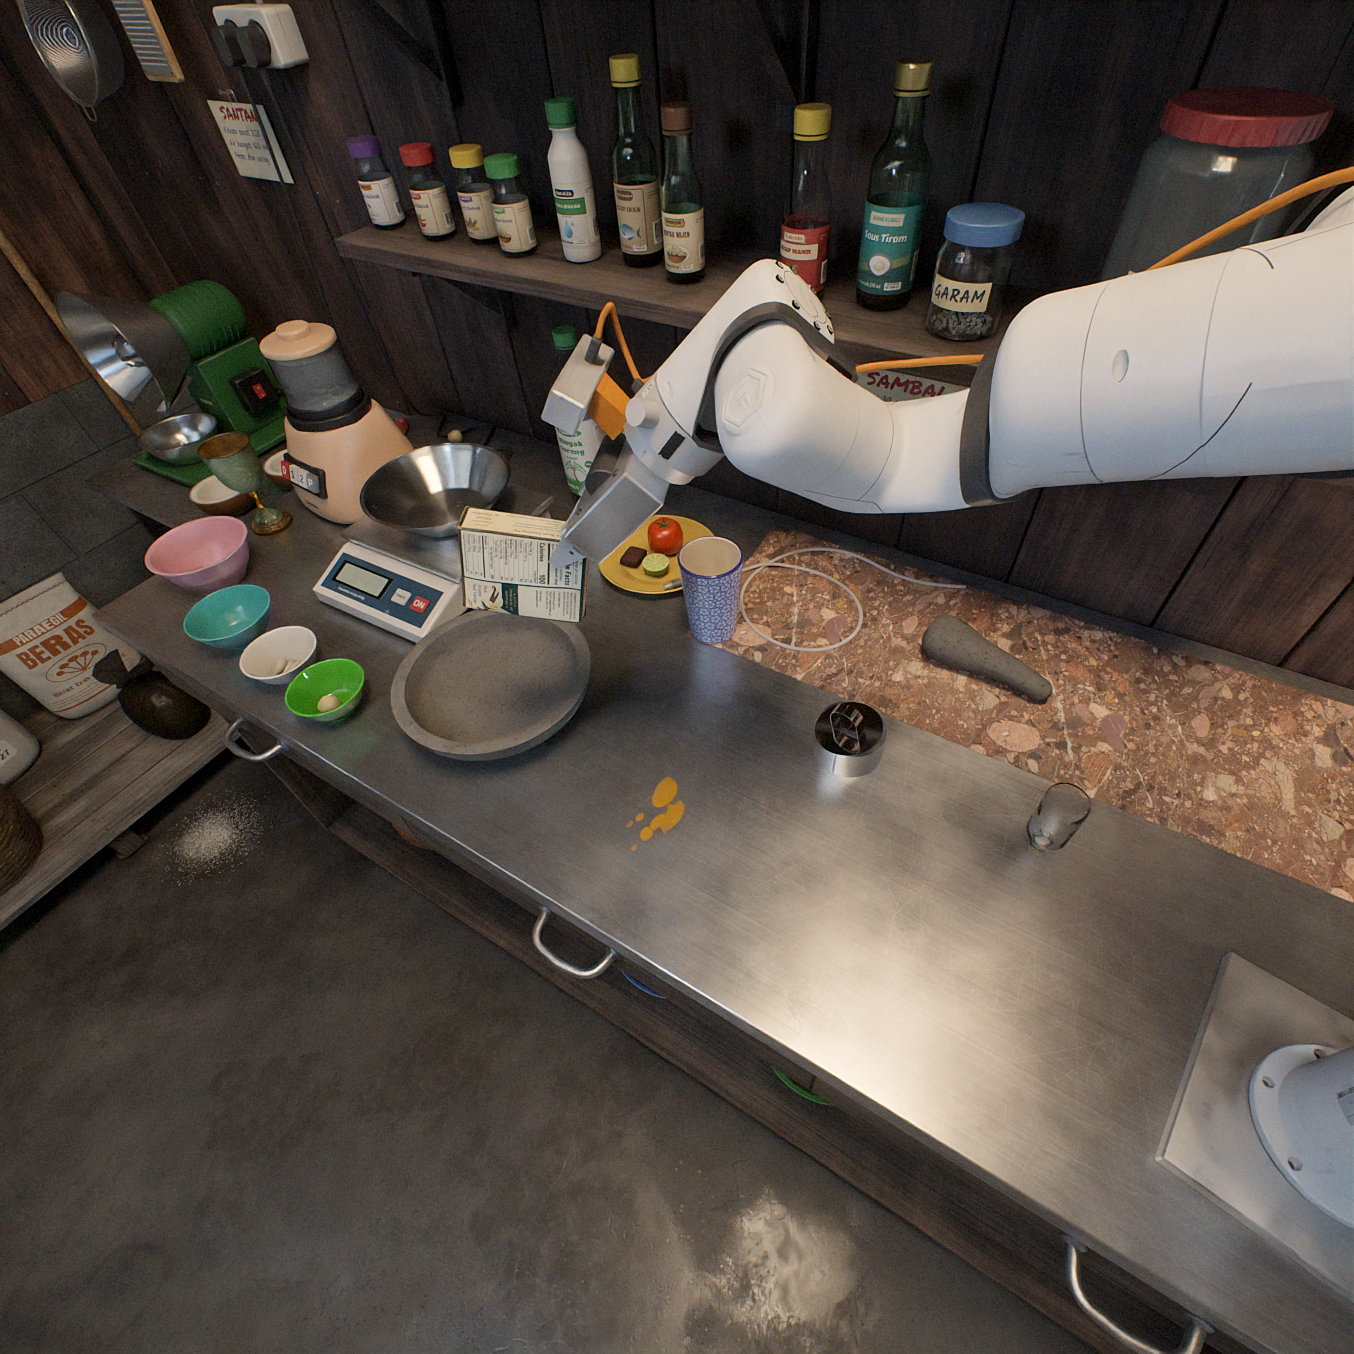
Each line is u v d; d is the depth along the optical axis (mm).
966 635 858
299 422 1060
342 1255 1163
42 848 1566
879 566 1020
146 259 1616
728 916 694
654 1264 1136
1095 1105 574
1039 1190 540
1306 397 238
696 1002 729
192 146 1279
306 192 1202
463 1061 1347
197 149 1273
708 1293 1110
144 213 1497
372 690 915
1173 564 856
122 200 1507
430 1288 1130
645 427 477
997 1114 574
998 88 646
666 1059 1221
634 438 497
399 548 995
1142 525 844
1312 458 254
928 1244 1136
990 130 670
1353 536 737
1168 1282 502
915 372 659
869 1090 589
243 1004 1438
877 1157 1102
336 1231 1184
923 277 765
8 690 1775
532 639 916
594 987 1293
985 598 971
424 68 886
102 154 1434
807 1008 634
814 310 434
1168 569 863
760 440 385
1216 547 816
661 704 876
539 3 809
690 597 879
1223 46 559
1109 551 887
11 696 1785
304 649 945
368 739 862
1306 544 765
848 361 422
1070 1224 527
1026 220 702
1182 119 494
